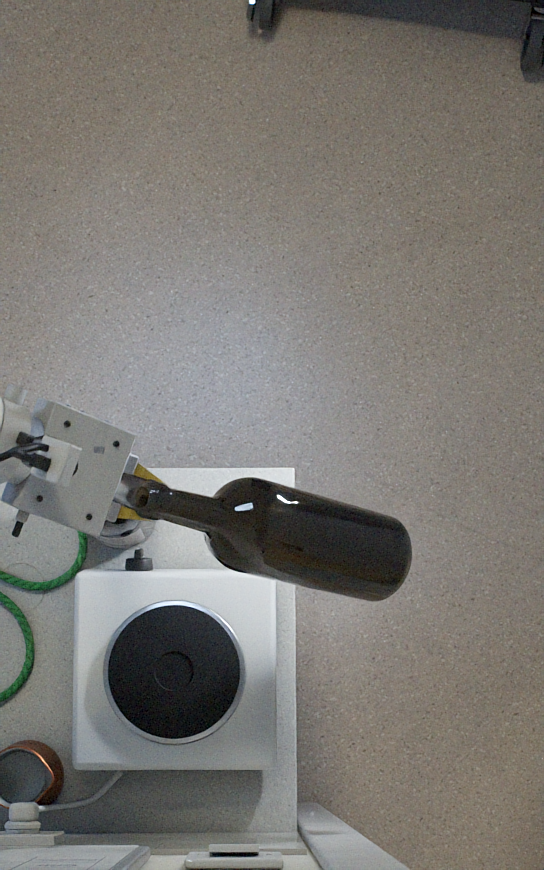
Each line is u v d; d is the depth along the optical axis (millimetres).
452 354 2690
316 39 2783
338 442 2667
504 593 2623
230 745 1625
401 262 2717
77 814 1684
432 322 2699
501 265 2714
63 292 2712
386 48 2779
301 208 2733
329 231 2726
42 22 2791
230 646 1629
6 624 1717
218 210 2734
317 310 2704
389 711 2593
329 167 2745
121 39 2785
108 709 1632
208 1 2795
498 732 2587
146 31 2787
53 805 1668
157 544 1730
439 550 2636
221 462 2662
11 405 1267
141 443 2668
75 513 1306
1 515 1736
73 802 1679
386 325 2699
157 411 2677
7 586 1723
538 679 2600
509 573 2629
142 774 1690
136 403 2680
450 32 2783
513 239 2722
